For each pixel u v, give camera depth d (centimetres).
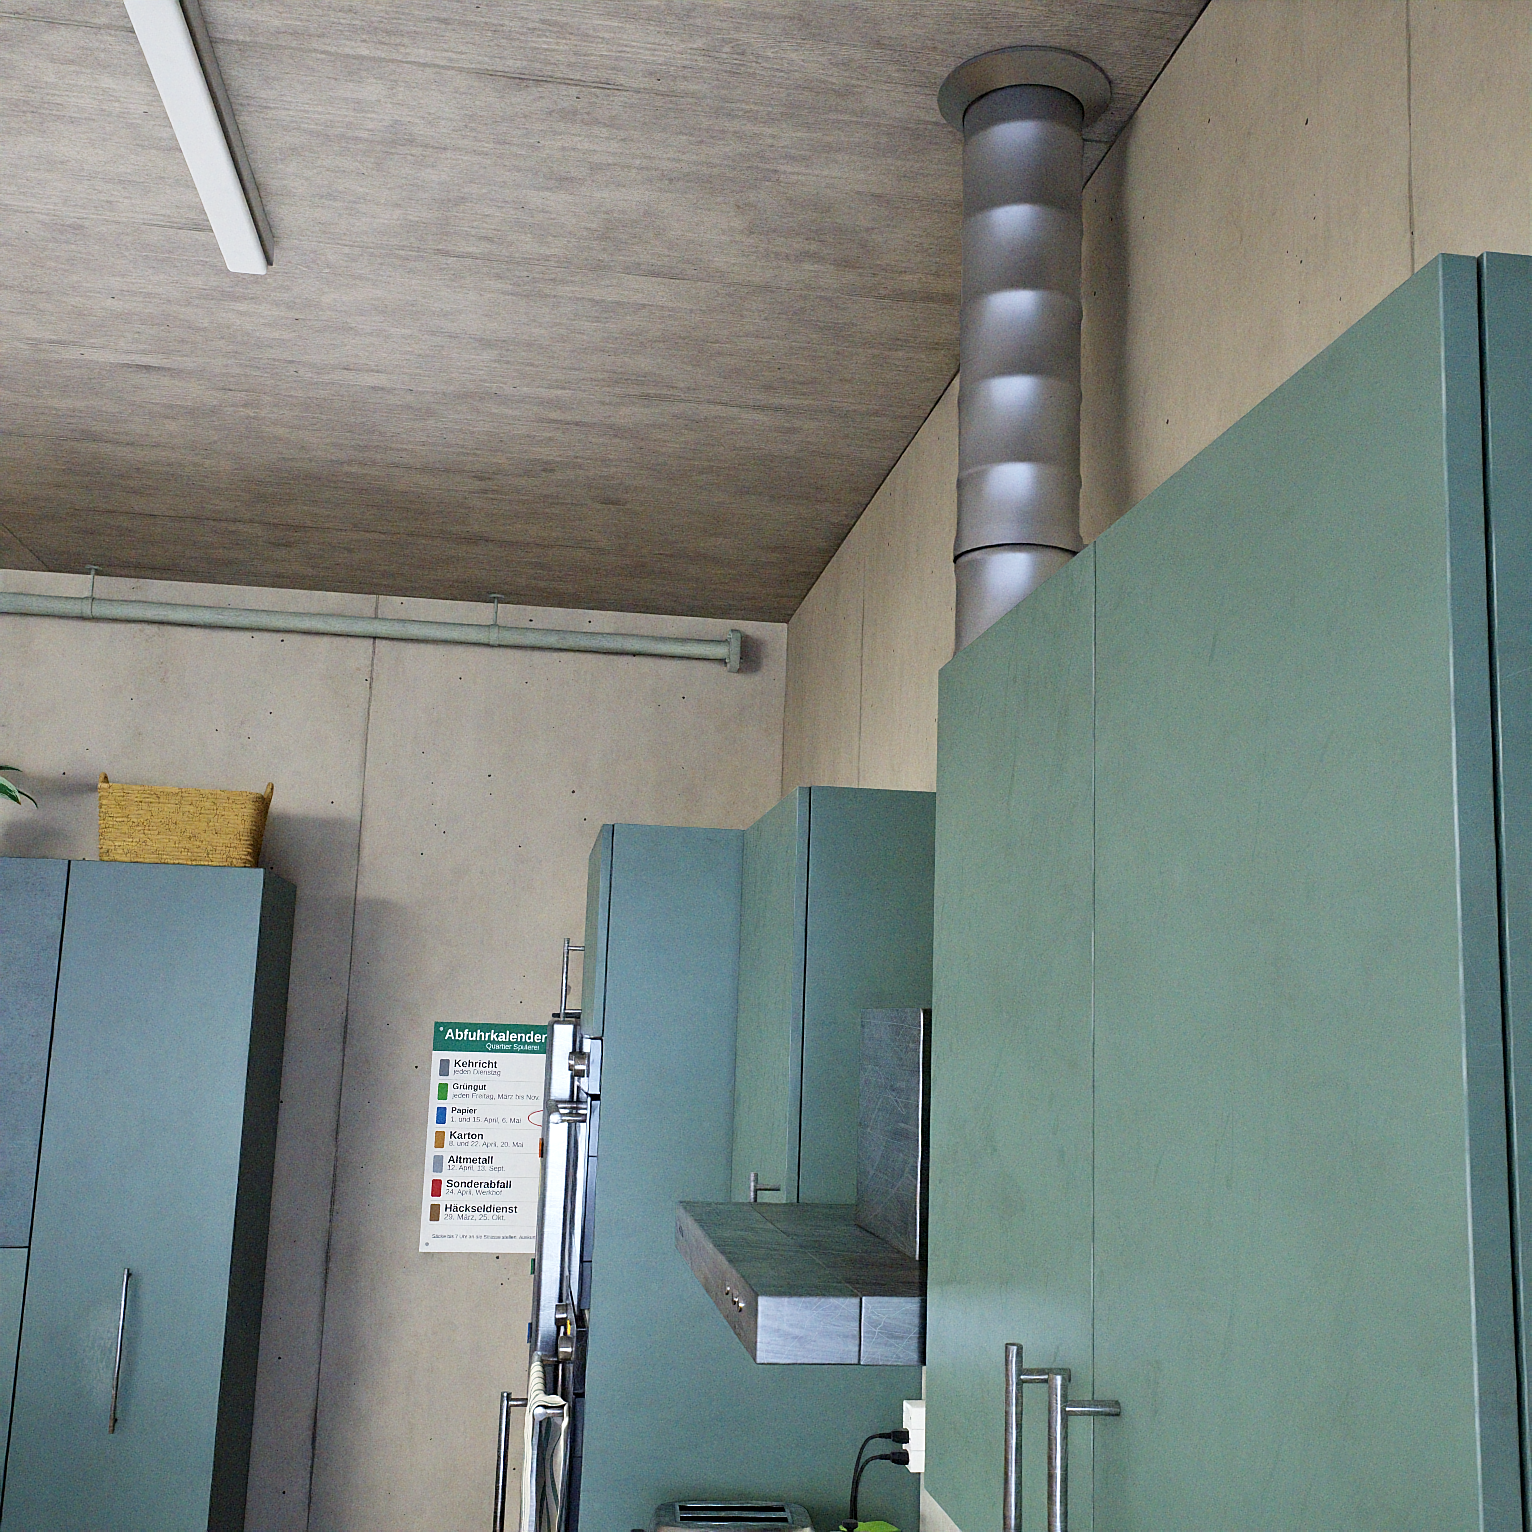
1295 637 84.5
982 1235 134.0
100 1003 399.6
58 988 398.8
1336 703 79.8
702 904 294.5
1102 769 111.9
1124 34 202.8
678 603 483.1
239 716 473.6
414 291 281.0
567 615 492.1
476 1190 463.2
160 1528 384.5
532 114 224.8
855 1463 275.2
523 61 212.7
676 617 496.9
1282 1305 81.9
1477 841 69.0
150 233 263.6
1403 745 73.5
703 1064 290.3
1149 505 106.1
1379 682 75.9
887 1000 237.1
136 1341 389.7
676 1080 289.2
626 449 354.4
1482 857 69.0
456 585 471.5
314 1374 450.4
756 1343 149.4
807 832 239.2
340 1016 465.3
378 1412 451.3
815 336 293.4
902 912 239.4
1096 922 111.4
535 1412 283.0
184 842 422.0
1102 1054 108.9
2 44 213.4
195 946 404.8
